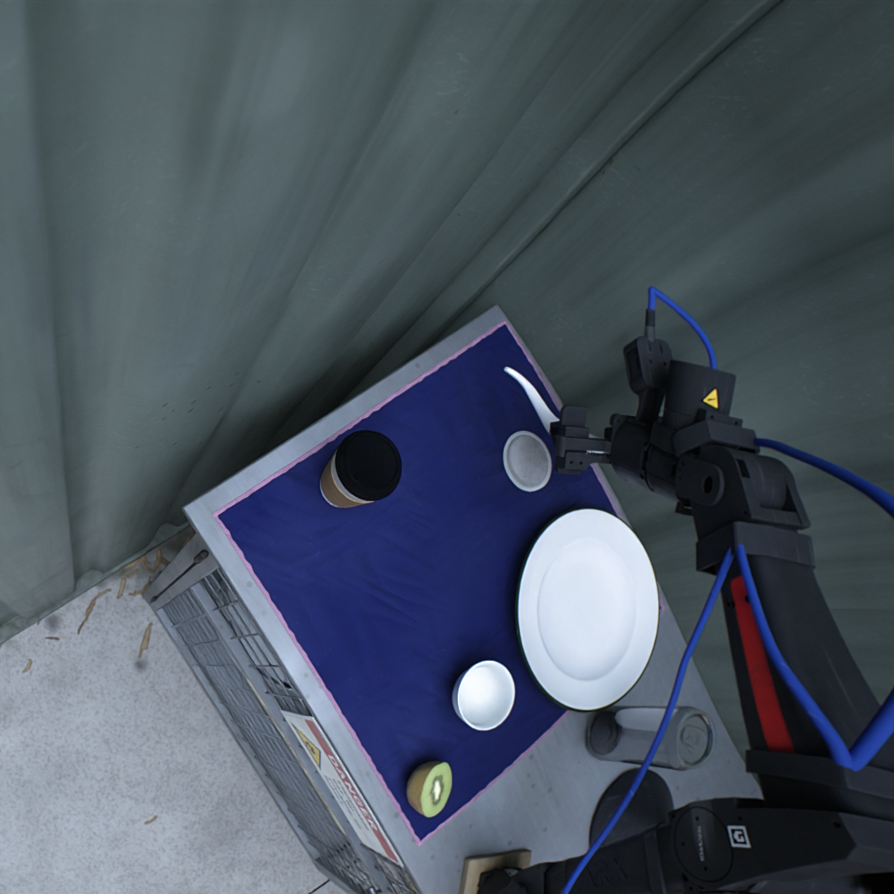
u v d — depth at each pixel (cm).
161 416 66.8
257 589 78.0
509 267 85.6
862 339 47.2
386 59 28.2
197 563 100.3
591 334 77.0
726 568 41.0
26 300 32.4
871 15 40.3
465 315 98.9
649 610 75.3
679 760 58.2
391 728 75.4
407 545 79.1
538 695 76.2
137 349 50.9
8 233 26.6
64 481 71.6
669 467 50.4
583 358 82.9
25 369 39.4
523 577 75.2
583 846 72.7
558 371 88.9
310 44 24.6
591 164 59.4
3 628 170.4
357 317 77.0
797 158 45.0
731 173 48.9
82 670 177.1
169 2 21.7
